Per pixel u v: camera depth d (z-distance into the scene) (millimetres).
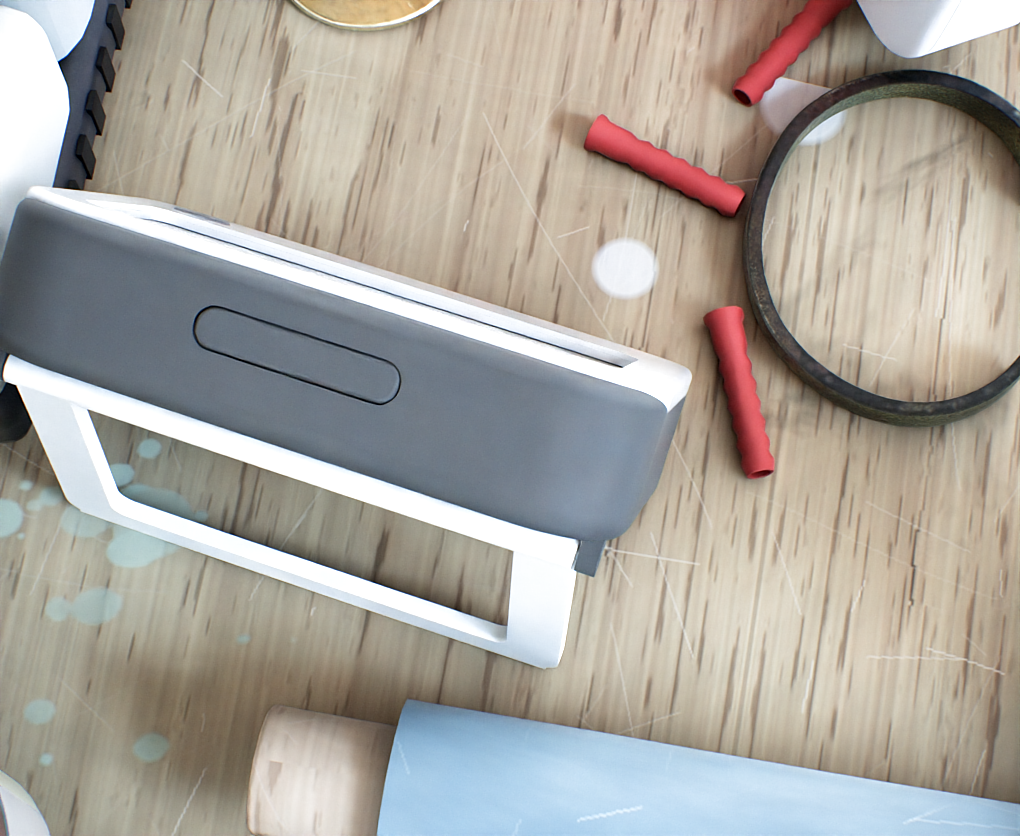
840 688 341
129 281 284
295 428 282
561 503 279
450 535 350
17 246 291
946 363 360
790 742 337
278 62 381
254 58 382
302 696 341
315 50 382
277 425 283
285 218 370
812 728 338
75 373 287
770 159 368
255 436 285
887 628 344
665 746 319
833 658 342
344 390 281
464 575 348
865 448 355
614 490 283
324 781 311
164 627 345
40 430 320
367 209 371
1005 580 347
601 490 281
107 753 337
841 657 342
